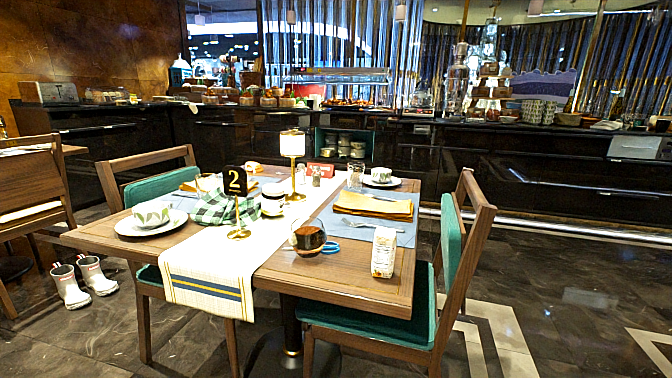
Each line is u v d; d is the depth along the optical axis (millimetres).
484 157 2836
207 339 1402
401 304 553
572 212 2764
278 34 4001
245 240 771
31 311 1546
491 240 2444
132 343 1369
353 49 3623
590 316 1618
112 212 1057
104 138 2936
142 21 3634
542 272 2015
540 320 1579
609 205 2666
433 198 3084
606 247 2380
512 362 1324
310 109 3240
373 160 3143
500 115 2950
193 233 802
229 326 1047
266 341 1373
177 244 744
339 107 3105
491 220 699
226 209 877
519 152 2716
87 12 3050
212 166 3737
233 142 3552
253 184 1145
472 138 2817
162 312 1563
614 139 2515
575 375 1270
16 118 2587
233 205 928
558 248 2343
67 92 2642
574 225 2778
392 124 2982
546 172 2728
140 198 1091
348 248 747
